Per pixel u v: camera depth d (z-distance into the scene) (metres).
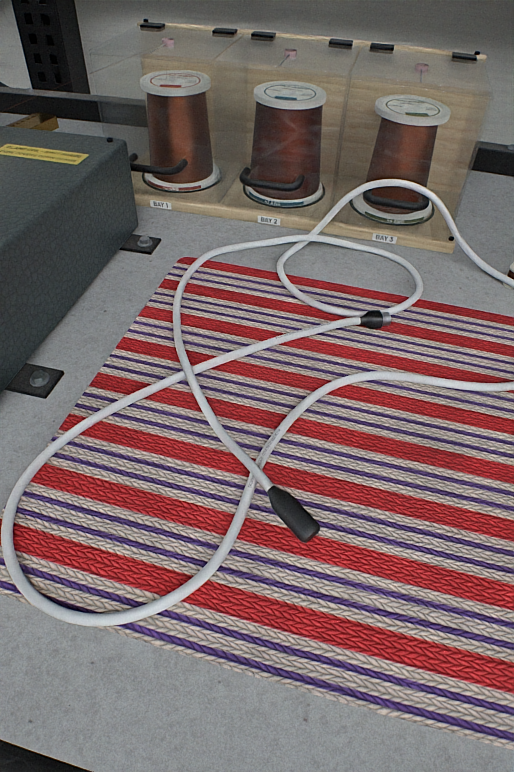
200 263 0.482
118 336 0.420
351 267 0.501
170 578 0.278
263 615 0.266
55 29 0.692
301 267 0.498
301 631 0.261
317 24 0.732
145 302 0.452
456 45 0.709
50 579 0.275
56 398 0.371
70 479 0.319
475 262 0.498
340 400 0.373
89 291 0.461
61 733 0.229
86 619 0.255
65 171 0.416
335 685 0.244
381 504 0.314
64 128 0.732
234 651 0.253
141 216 0.557
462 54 0.491
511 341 0.426
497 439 0.352
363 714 0.239
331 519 0.306
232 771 0.222
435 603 0.273
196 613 0.265
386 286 0.481
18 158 0.433
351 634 0.261
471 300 0.471
